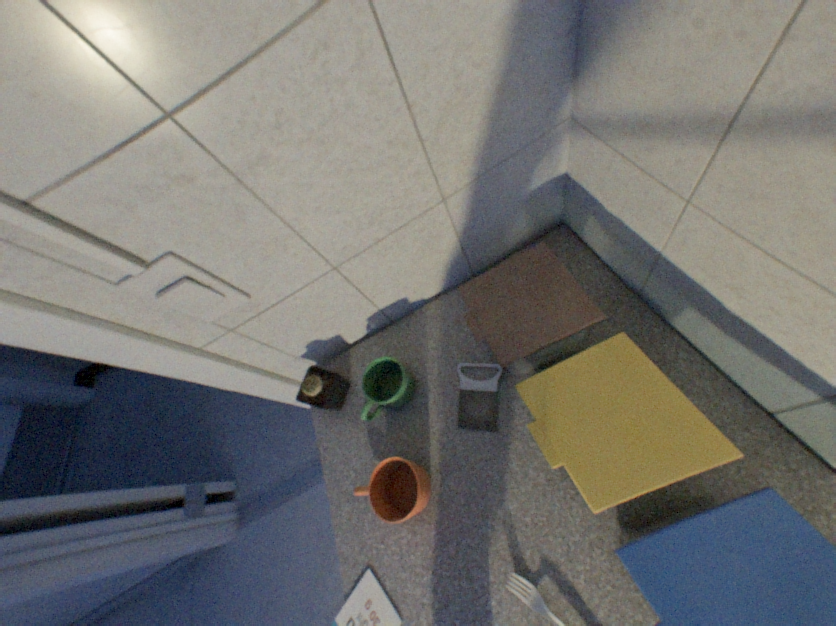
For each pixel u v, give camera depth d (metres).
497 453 0.524
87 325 0.429
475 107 0.407
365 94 0.350
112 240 0.375
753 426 0.445
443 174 0.461
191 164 0.343
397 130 0.390
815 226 0.283
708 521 0.326
